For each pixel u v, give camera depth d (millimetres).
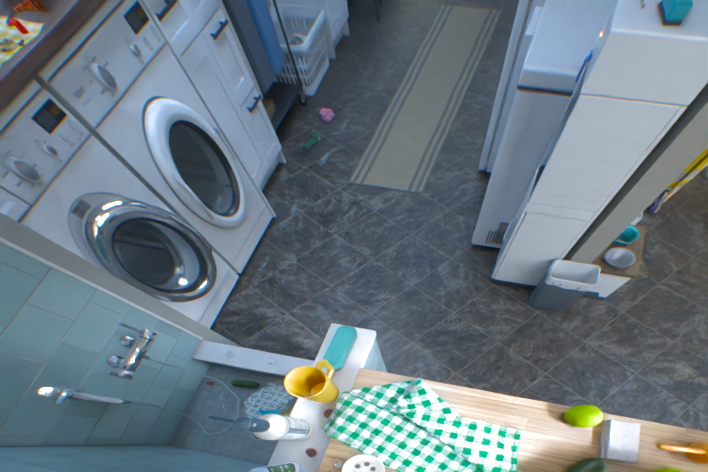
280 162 1941
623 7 667
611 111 795
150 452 964
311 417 630
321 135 2000
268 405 1195
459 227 1788
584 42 921
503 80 1386
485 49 2188
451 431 561
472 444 549
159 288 1232
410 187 1868
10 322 650
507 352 1576
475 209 1820
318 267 1732
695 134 803
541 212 1153
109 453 842
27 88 769
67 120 852
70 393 744
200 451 1173
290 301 1677
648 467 555
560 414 583
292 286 1702
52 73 801
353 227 1801
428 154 1935
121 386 927
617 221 1118
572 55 907
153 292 1203
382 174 1898
